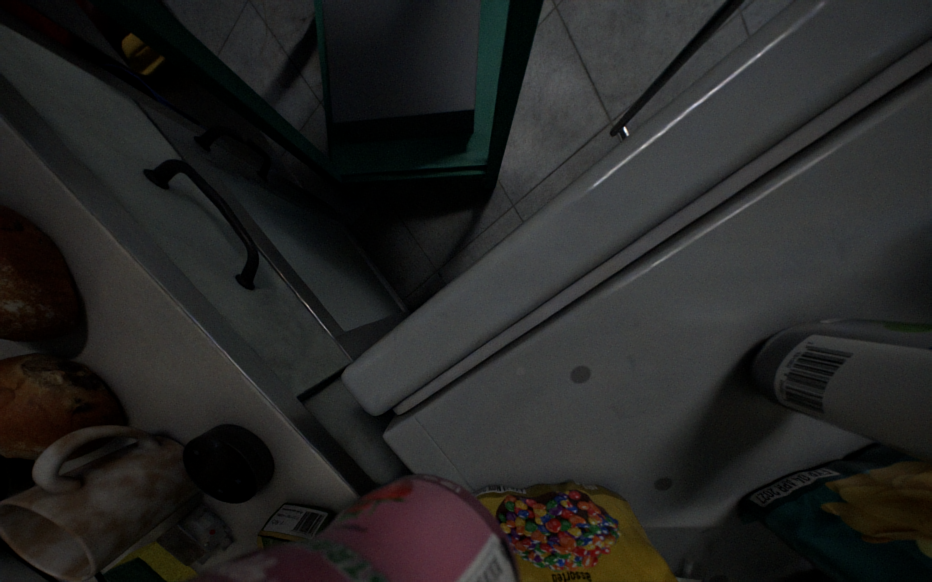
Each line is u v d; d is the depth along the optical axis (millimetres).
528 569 164
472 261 925
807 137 143
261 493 279
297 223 564
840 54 124
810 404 138
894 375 110
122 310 226
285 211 547
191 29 819
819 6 121
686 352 174
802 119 135
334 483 258
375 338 544
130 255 209
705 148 142
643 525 226
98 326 236
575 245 166
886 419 111
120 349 241
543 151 792
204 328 223
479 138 689
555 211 163
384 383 221
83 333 241
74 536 187
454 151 706
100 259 212
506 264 176
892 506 148
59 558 220
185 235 280
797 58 126
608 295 170
